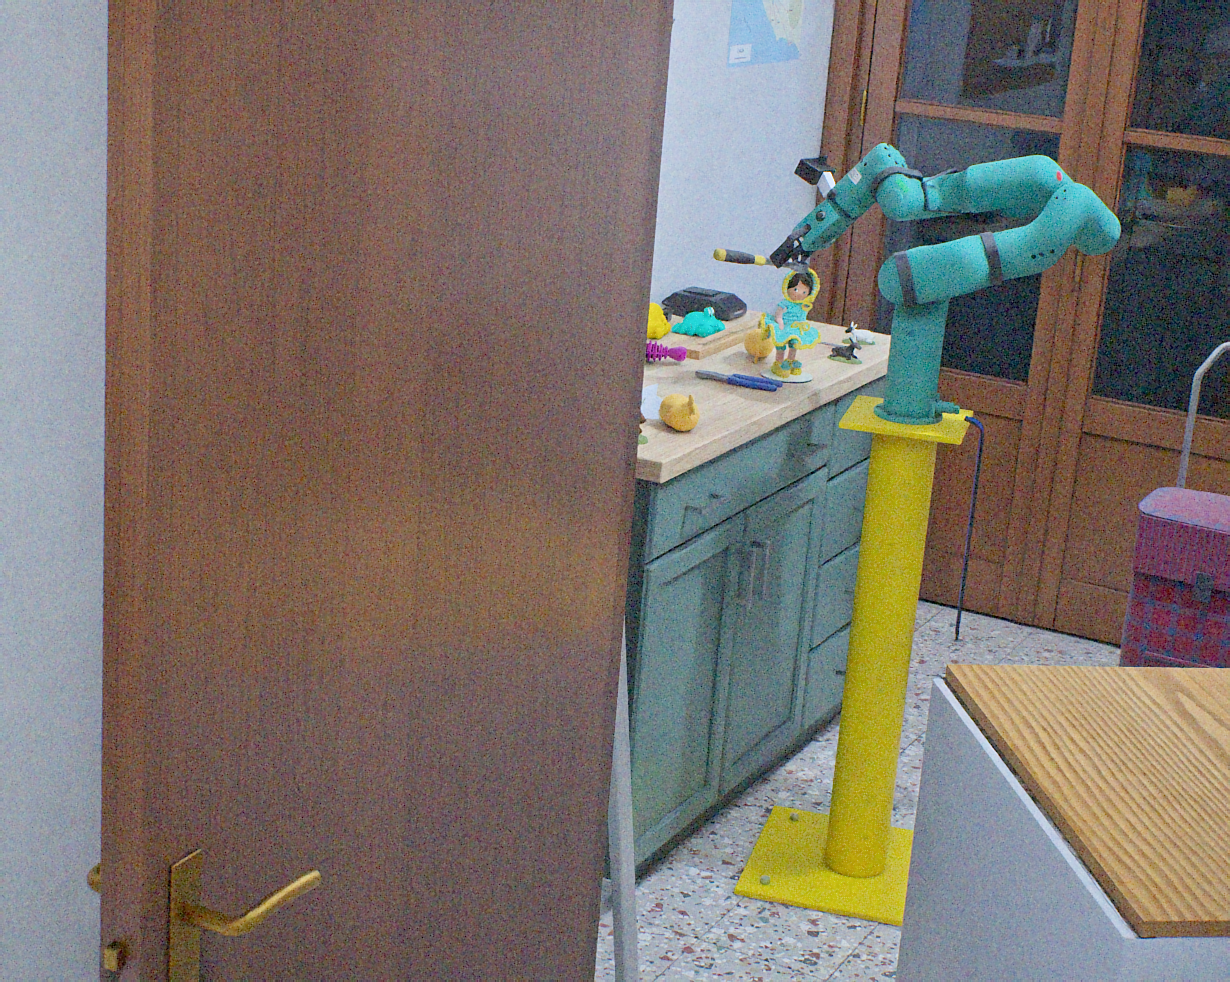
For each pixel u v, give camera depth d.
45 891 2.040
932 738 3.100
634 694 3.800
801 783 4.563
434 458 2.004
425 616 2.047
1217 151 5.126
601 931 3.880
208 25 1.570
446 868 2.192
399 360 1.911
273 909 1.773
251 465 1.731
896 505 3.922
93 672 2.038
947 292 3.725
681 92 4.793
